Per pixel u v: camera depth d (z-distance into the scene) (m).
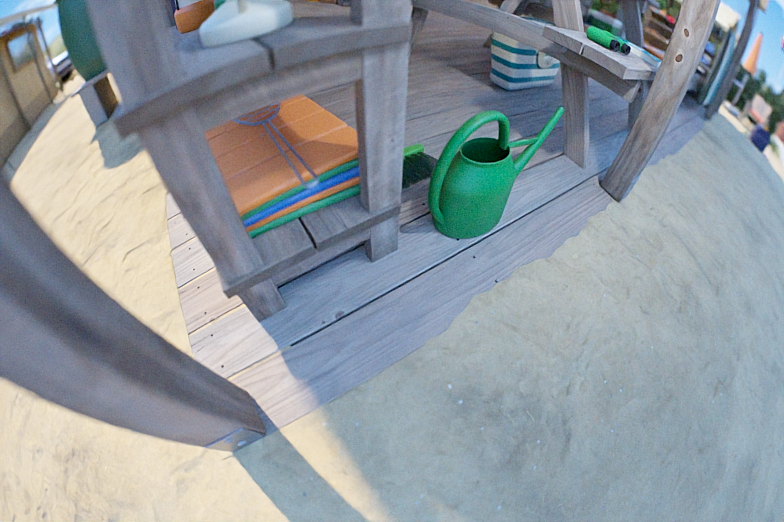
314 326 0.615
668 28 3.053
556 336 0.613
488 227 0.738
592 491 0.432
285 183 0.481
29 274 0.101
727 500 0.326
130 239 0.736
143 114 0.214
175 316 0.611
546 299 0.662
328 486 0.453
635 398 0.532
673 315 0.643
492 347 0.605
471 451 0.492
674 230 0.828
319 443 0.494
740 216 0.963
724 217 0.925
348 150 0.529
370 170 0.486
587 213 0.823
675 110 0.557
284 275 0.557
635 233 0.798
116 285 0.647
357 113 0.414
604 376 0.563
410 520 0.424
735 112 2.930
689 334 0.610
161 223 0.767
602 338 0.610
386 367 0.575
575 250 0.744
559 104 1.247
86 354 0.143
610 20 2.770
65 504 0.301
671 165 1.086
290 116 0.605
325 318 0.625
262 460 0.468
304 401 0.533
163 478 0.417
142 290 0.644
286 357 0.577
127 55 0.164
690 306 0.657
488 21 0.879
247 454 0.470
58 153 1.173
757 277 0.735
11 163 1.387
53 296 0.124
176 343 0.578
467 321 0.629
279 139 0.553
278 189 0.477
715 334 0.605
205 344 0.579
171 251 0.712
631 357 0.585
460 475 0.468
